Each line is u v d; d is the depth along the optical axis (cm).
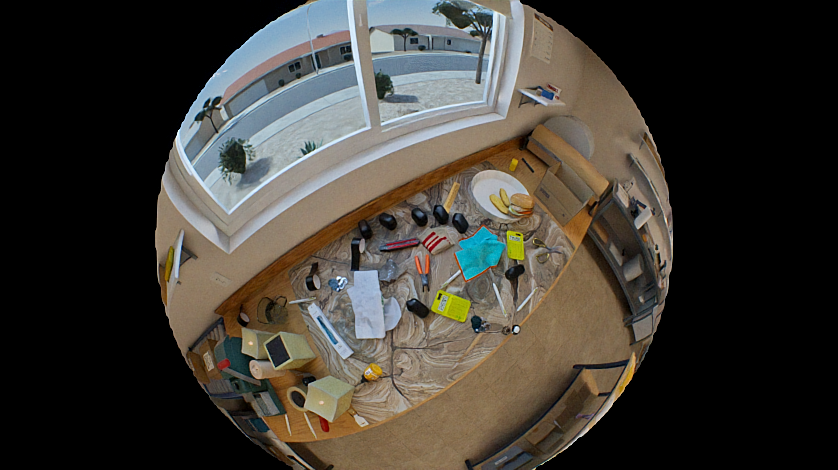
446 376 49.4
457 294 63.3
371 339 56.2
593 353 102.3
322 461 55.9
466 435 85.8
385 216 73.5
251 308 58.7
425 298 63.0
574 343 114.8
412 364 51.9
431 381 48.7
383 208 81.7
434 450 78.7
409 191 83.4
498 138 95.1
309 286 59.7
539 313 136.0
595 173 67.6
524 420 84.3
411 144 66.0
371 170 64.9
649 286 79.8
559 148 81.1
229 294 54.6
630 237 116.5
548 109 97.3
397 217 79.6
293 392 39.9
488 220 78.0
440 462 68.8
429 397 45.8
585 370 82.9
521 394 100.6
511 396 101.3
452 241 72.7
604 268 148.8
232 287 54.2
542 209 81.1
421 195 85.3
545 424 61.1
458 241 73.1
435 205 76.5
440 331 57.3
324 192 59.1
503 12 22.1
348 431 37.1
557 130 95.6
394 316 59.9
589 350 105.9
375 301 57.0
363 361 52.2
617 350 89.8
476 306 60.9
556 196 71.9
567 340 118.2
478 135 83.2
